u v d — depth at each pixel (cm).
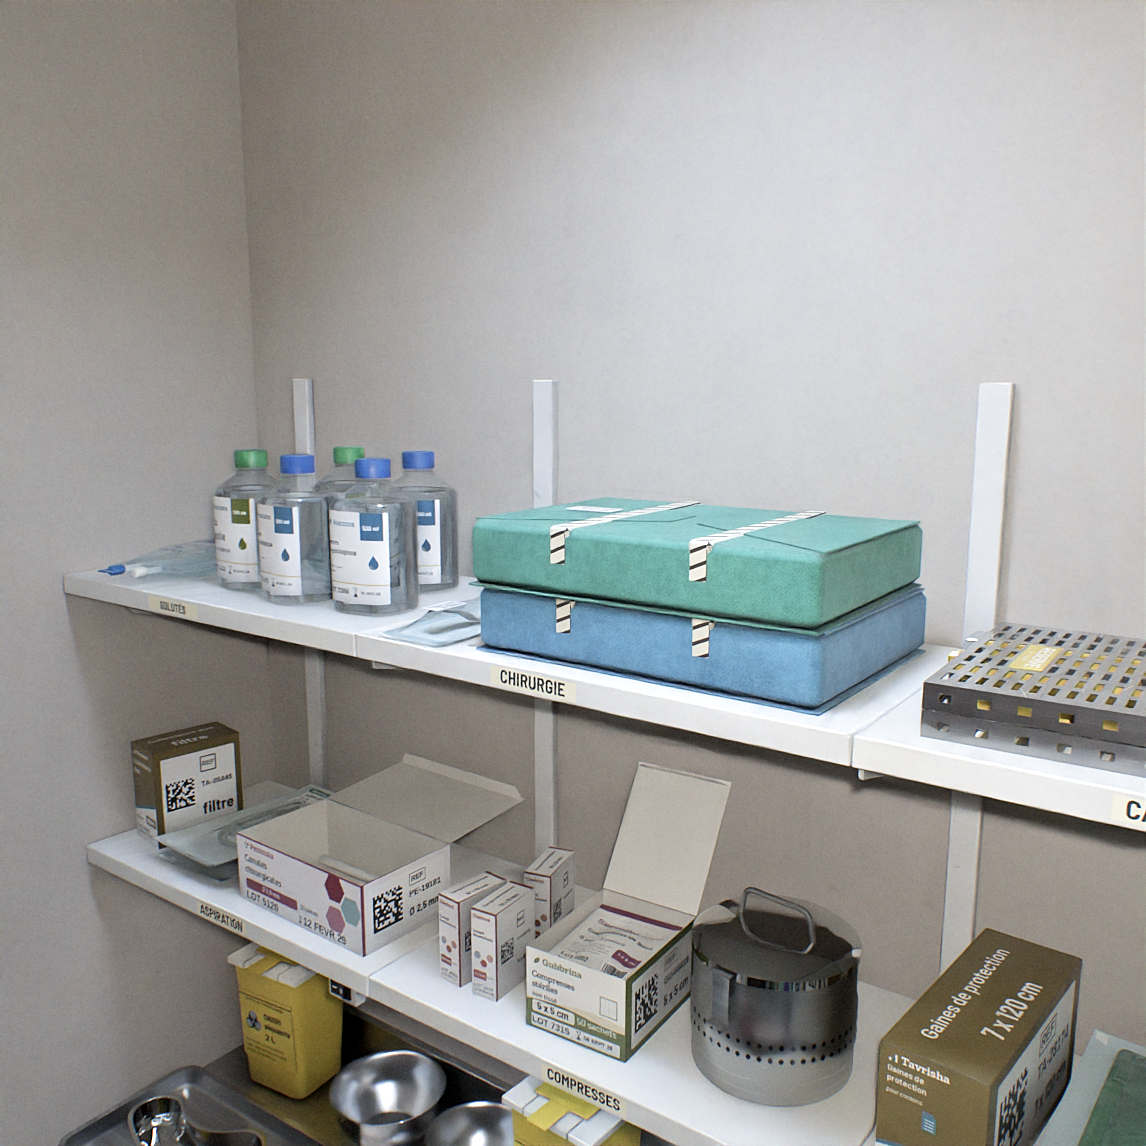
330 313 131.5
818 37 91.6
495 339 117.0
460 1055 137.1
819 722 70.9
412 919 108.9
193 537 136.9
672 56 99.8
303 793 139.1
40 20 114.9
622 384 108.2
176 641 136.5
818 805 102.1
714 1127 80.8
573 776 119.4
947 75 86.0
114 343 125.5
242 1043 152.1
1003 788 63.4
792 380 97.5
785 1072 82.1
